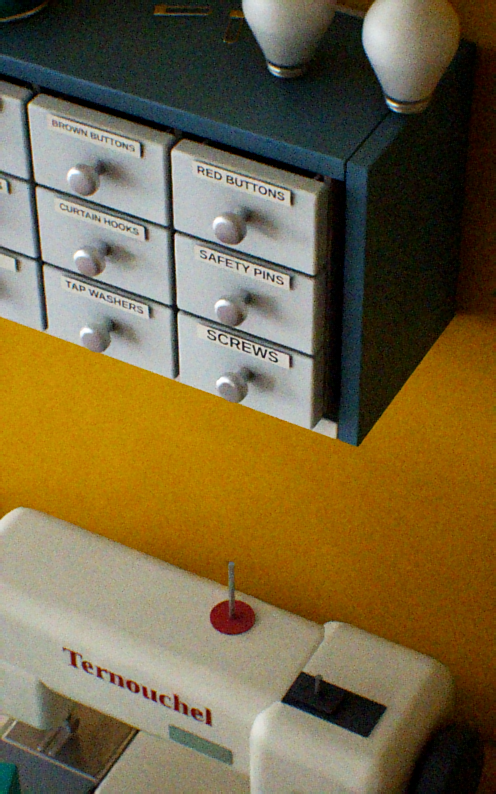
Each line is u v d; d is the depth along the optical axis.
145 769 1.624
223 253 1.344
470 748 1.394
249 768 1.439
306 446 1.697
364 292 1.331
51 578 1.482
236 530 1.809
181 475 1.800
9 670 1.511
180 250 1.362
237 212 1.307
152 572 1.487
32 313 1.475
